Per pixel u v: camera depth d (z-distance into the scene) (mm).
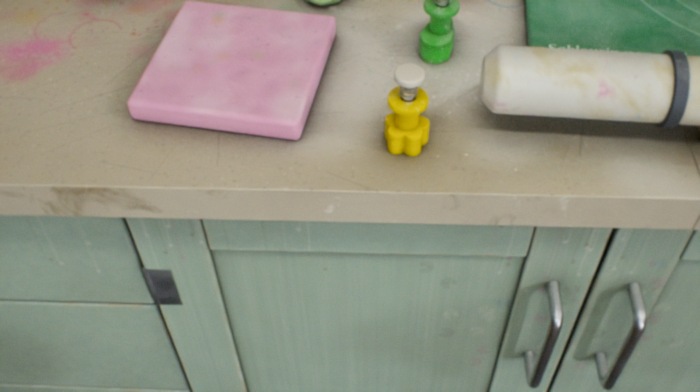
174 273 591
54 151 502
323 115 523
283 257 579
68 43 576
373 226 539
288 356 699
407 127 486
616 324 630
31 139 509
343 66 556
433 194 478
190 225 544
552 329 570
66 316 657
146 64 559
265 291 616
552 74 467
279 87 515
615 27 570
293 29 556
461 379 723
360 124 517
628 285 584
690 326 639
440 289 606
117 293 625
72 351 705
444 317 638
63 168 492
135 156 498
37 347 702
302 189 479
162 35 581
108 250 579
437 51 549
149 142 507
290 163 494
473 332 656
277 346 685
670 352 674
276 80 519
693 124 483
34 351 708
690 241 542
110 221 551
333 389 747
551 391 728
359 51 568
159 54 538
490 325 646
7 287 624
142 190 483
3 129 516
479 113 524
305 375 726
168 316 641
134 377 742
